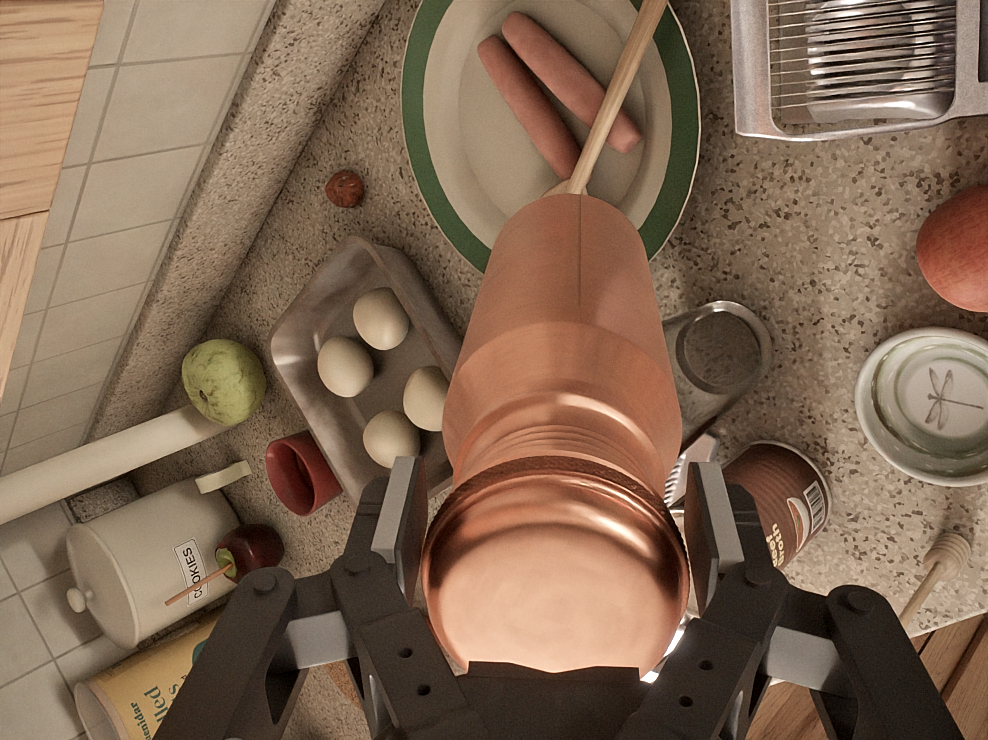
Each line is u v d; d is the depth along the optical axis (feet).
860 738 0.514
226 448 3.816
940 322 1.689
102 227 2.643
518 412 0.809
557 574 0.659
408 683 0.504
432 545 0.710
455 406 0.923
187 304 3.329
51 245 2.568
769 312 1.926
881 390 1.765
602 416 0.801
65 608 4.204
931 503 1.801
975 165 1.572
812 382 1.904
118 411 3.832
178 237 2.910
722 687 0.491
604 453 0.749
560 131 2.083
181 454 4.141
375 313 2.631
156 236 2.869
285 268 3.125
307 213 2.947
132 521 3.701
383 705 0.559
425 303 2.572
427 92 2.348
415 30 2.297
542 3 2.073
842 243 1.775
